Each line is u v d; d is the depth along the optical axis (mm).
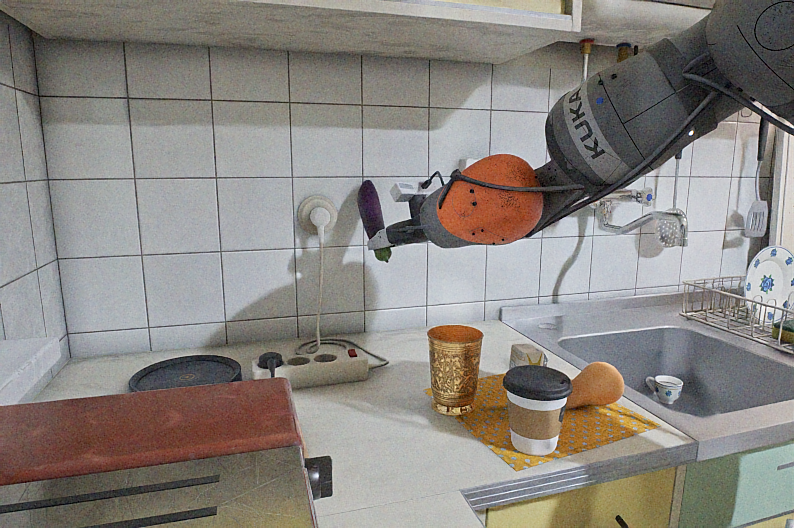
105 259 979
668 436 709
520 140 1189
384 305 1165
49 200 930
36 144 881
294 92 1025
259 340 1096
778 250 1185
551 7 855
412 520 541
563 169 616
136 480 268
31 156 858
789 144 1362
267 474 276
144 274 1005
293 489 263
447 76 1110
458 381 754
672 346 1209
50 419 324
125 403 348
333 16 773
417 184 883
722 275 1452
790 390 958
